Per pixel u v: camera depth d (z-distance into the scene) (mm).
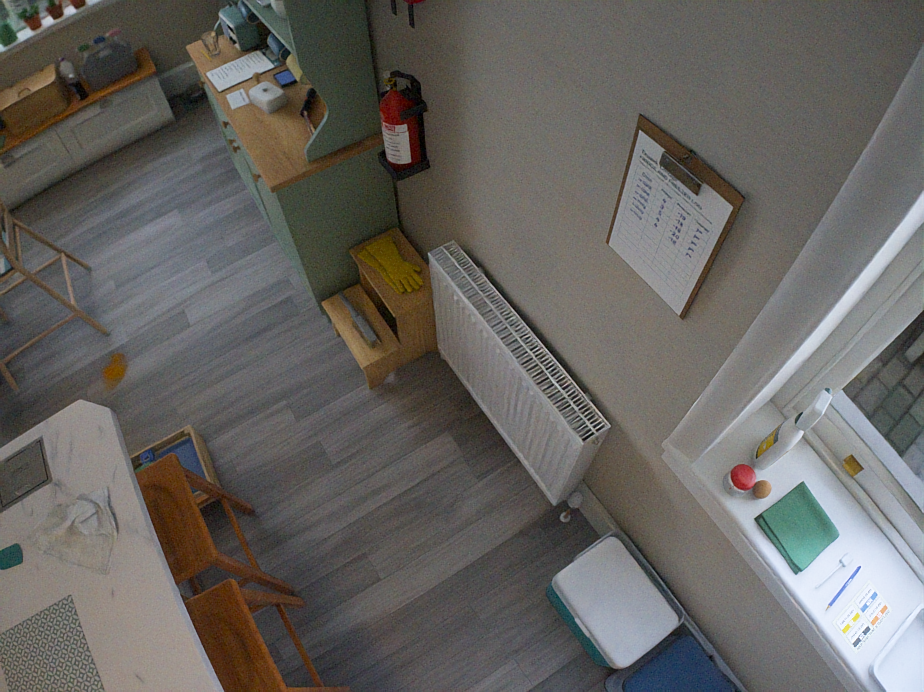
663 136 844
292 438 2264
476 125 1375
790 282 750
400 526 2086
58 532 1142
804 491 1170
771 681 1405
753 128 698
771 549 1123
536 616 1916
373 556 2025
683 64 741
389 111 1534
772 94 641
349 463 2213
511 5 996
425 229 2125
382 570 1998
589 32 867
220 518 2081
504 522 2097
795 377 1202
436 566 2009
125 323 2557
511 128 1244
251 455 2221
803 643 1172
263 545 2033
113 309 2602
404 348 2288
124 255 2790
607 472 1759
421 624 1899
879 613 1029
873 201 578
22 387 2362
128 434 2254
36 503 1183
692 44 707
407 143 1634
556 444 1648
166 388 2374
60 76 2845
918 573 1058
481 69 1215
